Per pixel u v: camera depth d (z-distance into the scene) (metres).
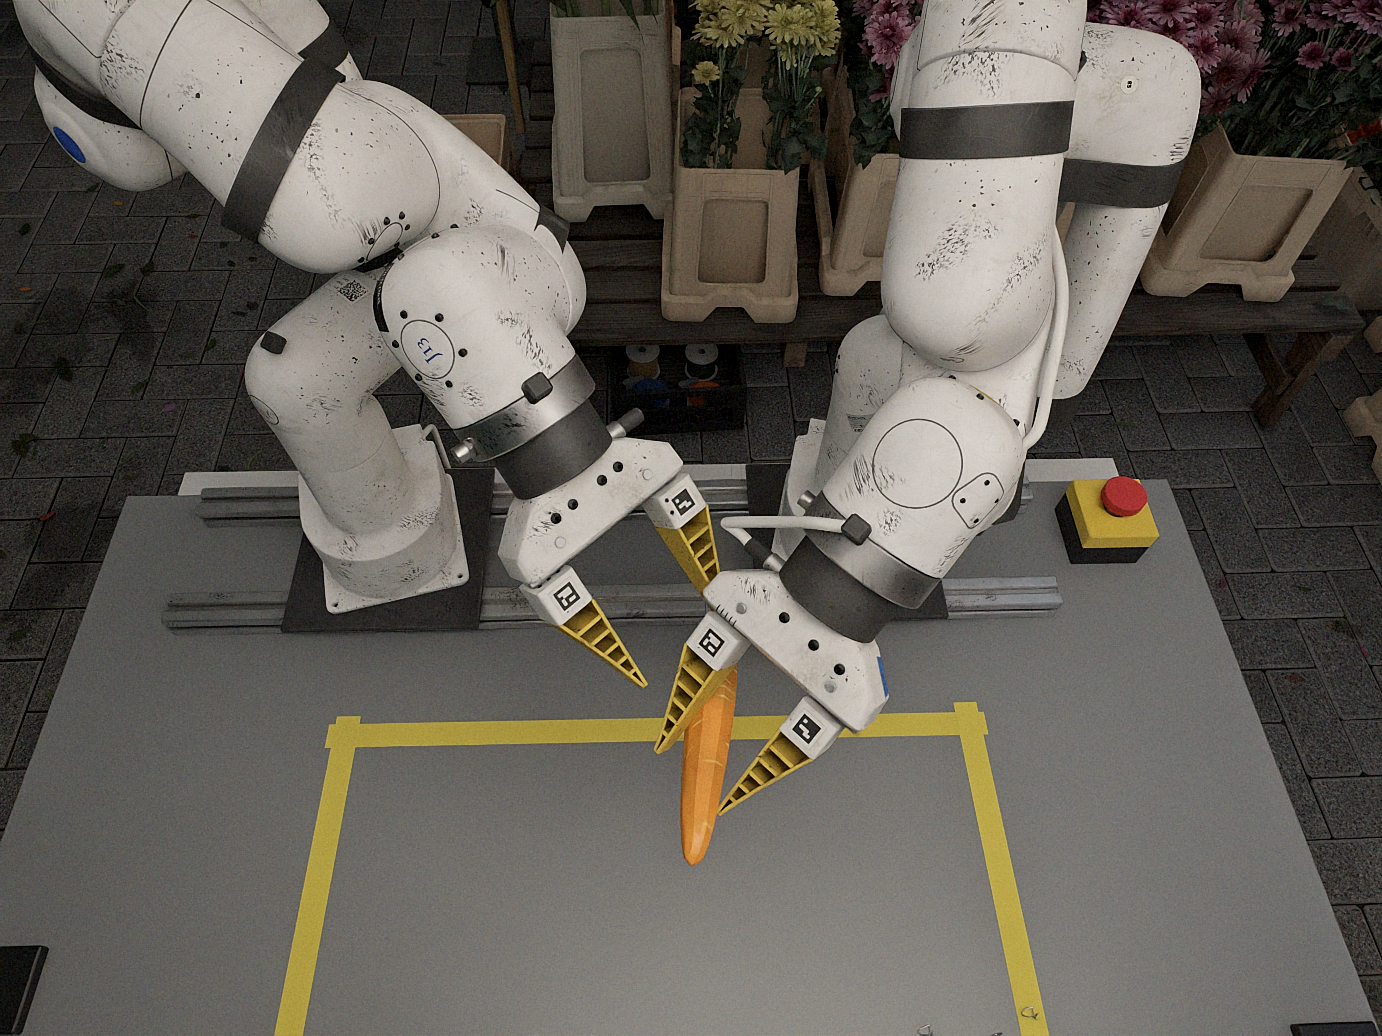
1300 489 2.052
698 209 1.604
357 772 0.786
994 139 0.412
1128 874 0.752
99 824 0.759
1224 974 0.713
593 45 1.665
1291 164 1.626
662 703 0.825
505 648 0.851
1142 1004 0.700
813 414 2.144
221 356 2.209
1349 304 1.862
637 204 1.995
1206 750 0.810
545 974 0.704
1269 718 1.756
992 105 0.406
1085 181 0.527
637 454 0.498
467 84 2.830
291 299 2.324
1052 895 0.742
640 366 2.130
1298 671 1.810
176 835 0.755
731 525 0.504
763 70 1.939
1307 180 1.650
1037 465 0.982
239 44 0.414
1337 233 2.303
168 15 0.405
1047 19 0.413
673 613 0.846
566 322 0.492
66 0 0.401
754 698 0.829
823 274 1.823
